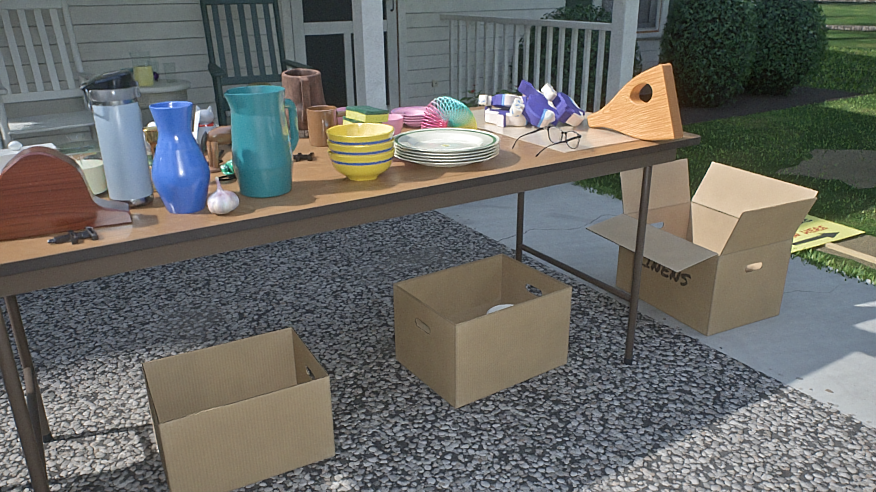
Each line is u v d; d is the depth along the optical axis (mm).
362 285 2767
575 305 2580
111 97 1245
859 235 3255
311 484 1670
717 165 2736
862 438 1819
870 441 1807
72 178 1181
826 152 4819
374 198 1392
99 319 2500
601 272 2870
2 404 2000
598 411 1943
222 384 1875
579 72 5404
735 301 2350
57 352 2281
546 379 2102
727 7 6115
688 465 1724
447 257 3038
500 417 1918
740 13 6125
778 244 2356
